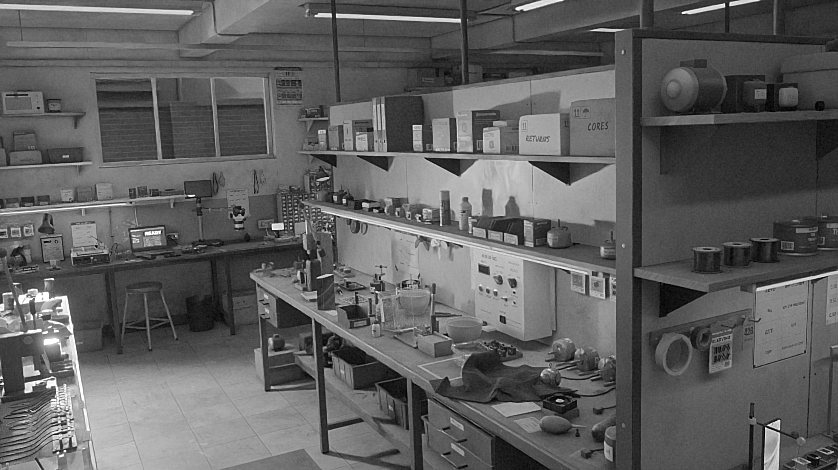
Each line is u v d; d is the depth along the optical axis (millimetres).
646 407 1745
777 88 1706
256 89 15267
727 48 1752
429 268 3971
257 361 5260
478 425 2440
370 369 4320
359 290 4266
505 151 2899
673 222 1723
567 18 5861
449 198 3468
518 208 3166
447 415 2593
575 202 2821
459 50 6926
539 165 2771
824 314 2060
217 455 4038
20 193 6142
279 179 7228
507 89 3149
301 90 7241
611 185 2632
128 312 6666
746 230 1855
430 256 3946
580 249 2683
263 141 10428
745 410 1931
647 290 1705
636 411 1725
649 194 1675
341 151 4286
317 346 3920
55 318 3843
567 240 2711
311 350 4981
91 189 6272
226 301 6754
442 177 3740
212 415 4625
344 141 4357
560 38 8448
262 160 7124
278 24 6514
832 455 1954
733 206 1821
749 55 1793
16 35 6006
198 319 6621
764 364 1947
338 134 4418
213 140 10086
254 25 4961
